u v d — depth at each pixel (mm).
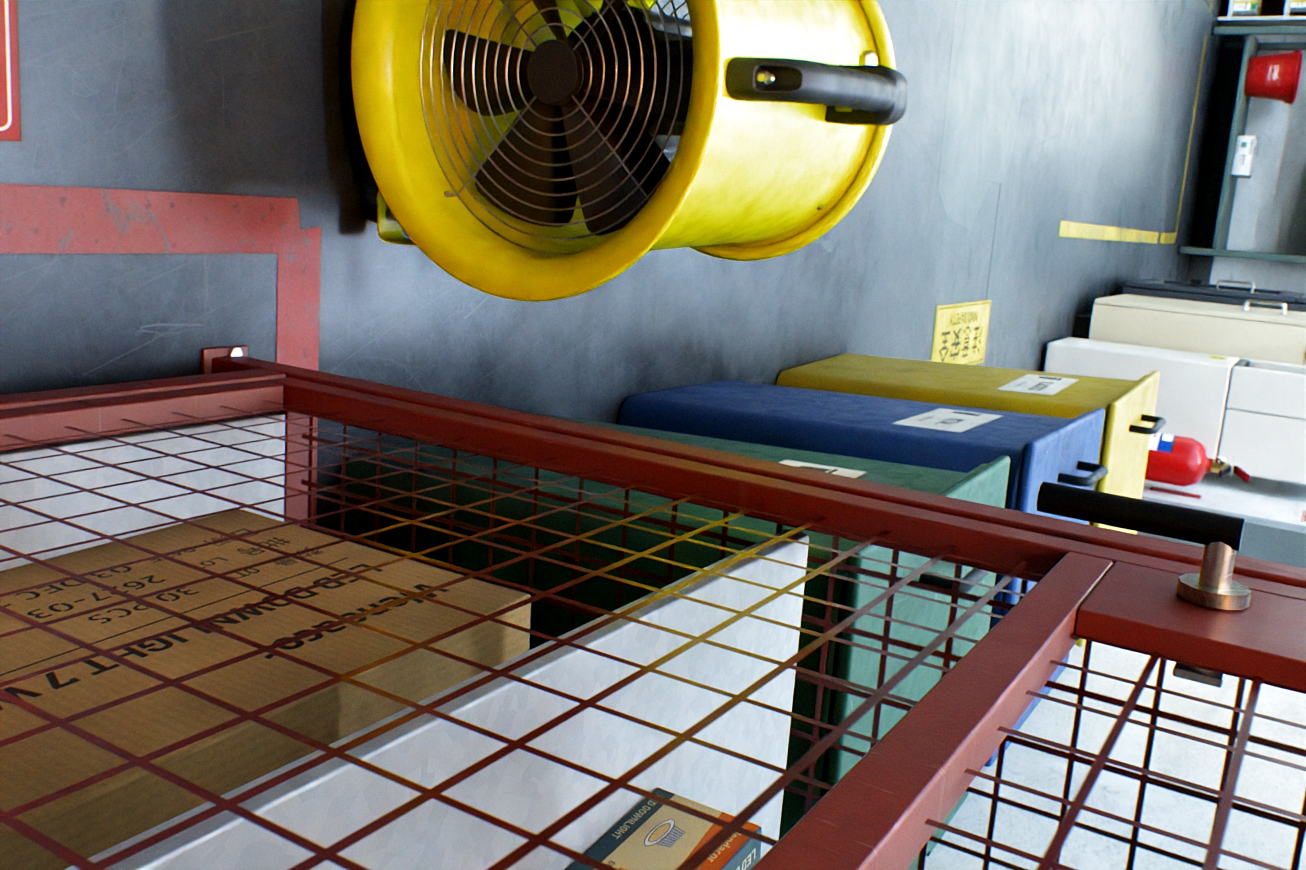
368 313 1152
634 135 1002
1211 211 6422
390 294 1175
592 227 993
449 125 1041
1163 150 5136
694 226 1030
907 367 2085
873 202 2265
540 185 1042
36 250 854
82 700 599
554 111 1012
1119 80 4086
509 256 990
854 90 958
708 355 1779
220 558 815
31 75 832
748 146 982
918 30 2327
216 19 954
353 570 807
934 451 1340
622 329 1558
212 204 977
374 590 773
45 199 854
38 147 844
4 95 817
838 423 1431
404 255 1183
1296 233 6228
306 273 1076
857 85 961
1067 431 1395
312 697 621
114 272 911
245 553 828
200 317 986
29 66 830
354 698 649
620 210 985
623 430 1314
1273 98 5908
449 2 1051
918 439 1361
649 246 895
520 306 1360
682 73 909
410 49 1035
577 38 1041
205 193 971
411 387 1223
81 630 682
